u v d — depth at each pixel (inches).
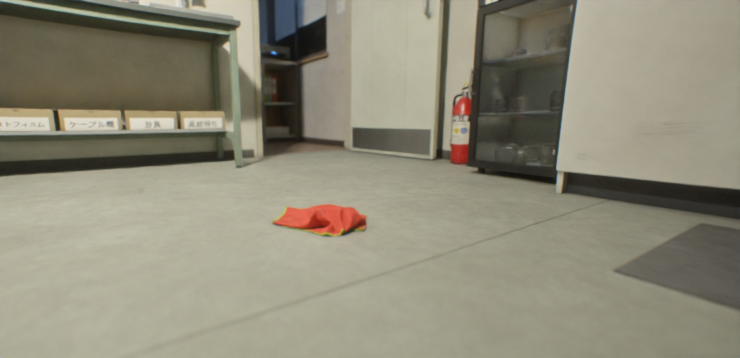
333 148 118.61
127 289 20.41
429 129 82.67
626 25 38.33
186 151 82.06
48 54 66.24
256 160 84.92
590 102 41.50
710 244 27.42
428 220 34.13
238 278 21.80
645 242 27.95
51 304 18.90
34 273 22.74
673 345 15.58
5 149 64.85
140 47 74.06
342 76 122.42
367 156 92.85
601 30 40.14
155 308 18.33
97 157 72.41
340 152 104.30
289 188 50.36
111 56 71.50
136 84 74.57
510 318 17.29
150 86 76.07
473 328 16.46
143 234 30.22
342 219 31.42
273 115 164.70
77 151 70.55
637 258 24.51
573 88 42.87
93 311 18.12
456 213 36.57
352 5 100.19
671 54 35.68
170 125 70.14
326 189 49.53
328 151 107.70
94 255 25.58
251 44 87.05
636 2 37.58
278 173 64.36
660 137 36.73
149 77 75.73
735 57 32.55
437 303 18.72
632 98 38.30
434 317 17.39
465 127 74.42
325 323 16.93
